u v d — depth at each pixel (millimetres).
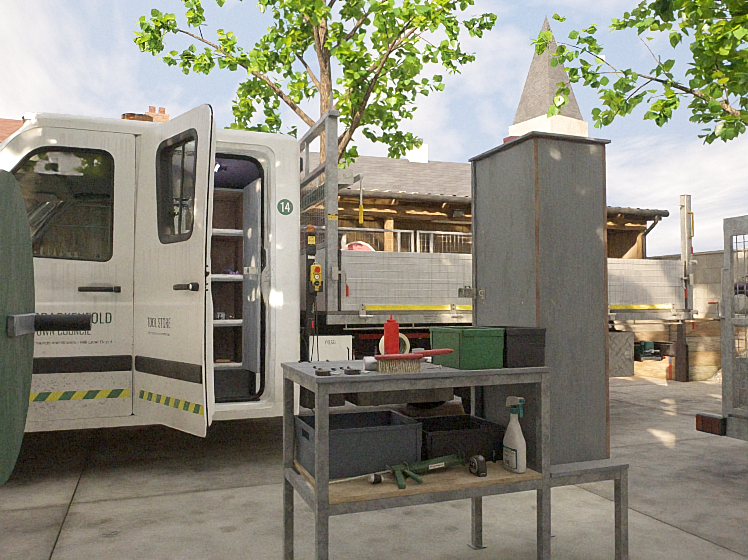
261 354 3945
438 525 2881
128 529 2825
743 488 3427
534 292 2298
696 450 4327
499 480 2114
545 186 2322
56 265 3465
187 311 3106
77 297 3506
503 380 2133
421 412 5897
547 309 2307
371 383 1962
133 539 2705
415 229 11630
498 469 2236
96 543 2657
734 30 8314
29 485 3505
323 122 4161
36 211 5115
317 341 3924
